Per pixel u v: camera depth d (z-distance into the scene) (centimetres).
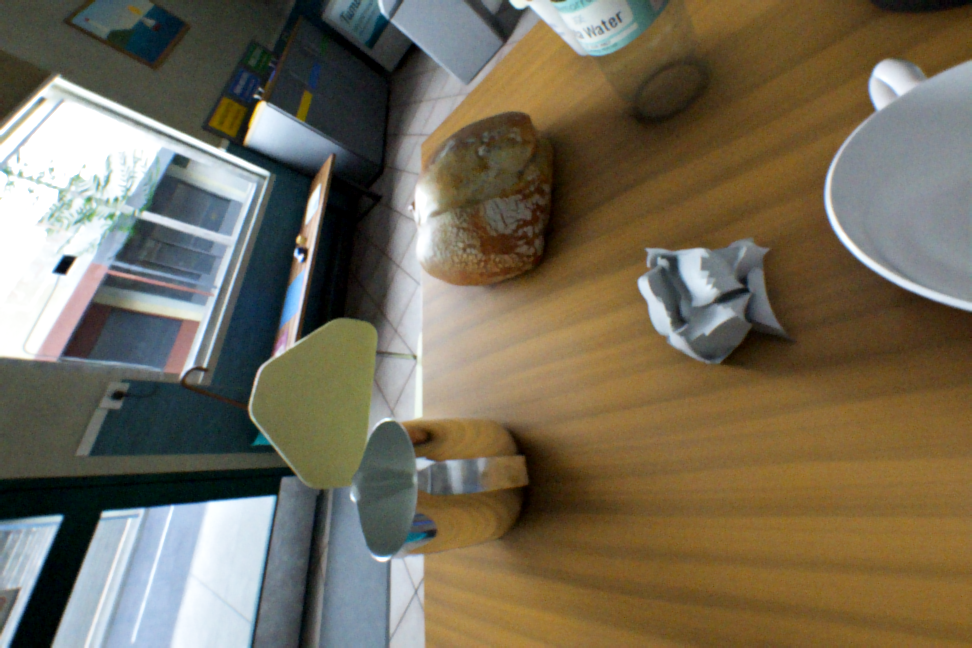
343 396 76.7
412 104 288.1
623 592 19.5
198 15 275.7
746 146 22.3
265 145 252.7
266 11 336.5
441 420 25.2
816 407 16.3
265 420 66.5
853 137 13.6
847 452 15.1
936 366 14.1
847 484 14.8
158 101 222.9
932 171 14.6
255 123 236.0
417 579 121.7
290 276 225.8
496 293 35.2
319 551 174.4
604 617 19.7
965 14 16.6
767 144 21.4
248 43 301.3
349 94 292.2
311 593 167.7
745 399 18.3
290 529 175.3
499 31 201.4
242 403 172.7
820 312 17.2
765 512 16.4
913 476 13.6
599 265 27.5
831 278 17.3
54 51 192.3
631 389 22.7
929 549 12.8
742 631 15.6
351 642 135.2
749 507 16.9
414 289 188.0
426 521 19.6
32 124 177.5
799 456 16.2
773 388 17.6
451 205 30.9
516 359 30.6
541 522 24.2
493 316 34.5
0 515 118.2
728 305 17.4
